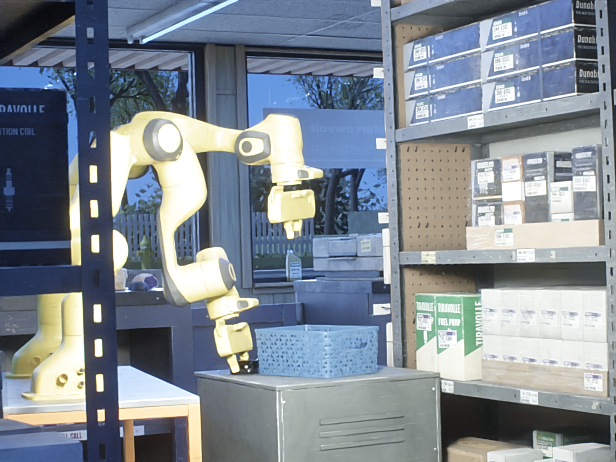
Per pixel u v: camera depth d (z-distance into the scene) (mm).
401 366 3473
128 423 3848
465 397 3606
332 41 9553
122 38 9094
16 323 4827
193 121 3546
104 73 1462
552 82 2916
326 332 3221
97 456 1444
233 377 3330
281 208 3373
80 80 1449
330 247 5988
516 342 3092
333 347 3230
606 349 2787
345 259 5865
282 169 3417
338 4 8131
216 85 9433
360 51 9980
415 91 3435
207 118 9410
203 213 9415
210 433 3440
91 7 1461
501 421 3592
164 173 3272
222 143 3594
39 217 1477
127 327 5024
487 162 3145
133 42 9154
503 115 3051
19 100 1470
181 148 3213
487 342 3204
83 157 1448
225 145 3593
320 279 6091
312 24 8819
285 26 8855
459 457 3306
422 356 3447
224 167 9442
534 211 2987
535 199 2983
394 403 3225
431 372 3289
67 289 1438
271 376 3327
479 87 3174
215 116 9405
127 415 2926
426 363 3428
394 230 3492
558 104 2868
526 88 3003
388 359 3581
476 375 3263
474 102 3194
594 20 2872
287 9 8245
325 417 3137
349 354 3272
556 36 2899
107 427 1450
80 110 1448
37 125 1479
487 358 3204
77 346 3031
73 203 3093
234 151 3595
